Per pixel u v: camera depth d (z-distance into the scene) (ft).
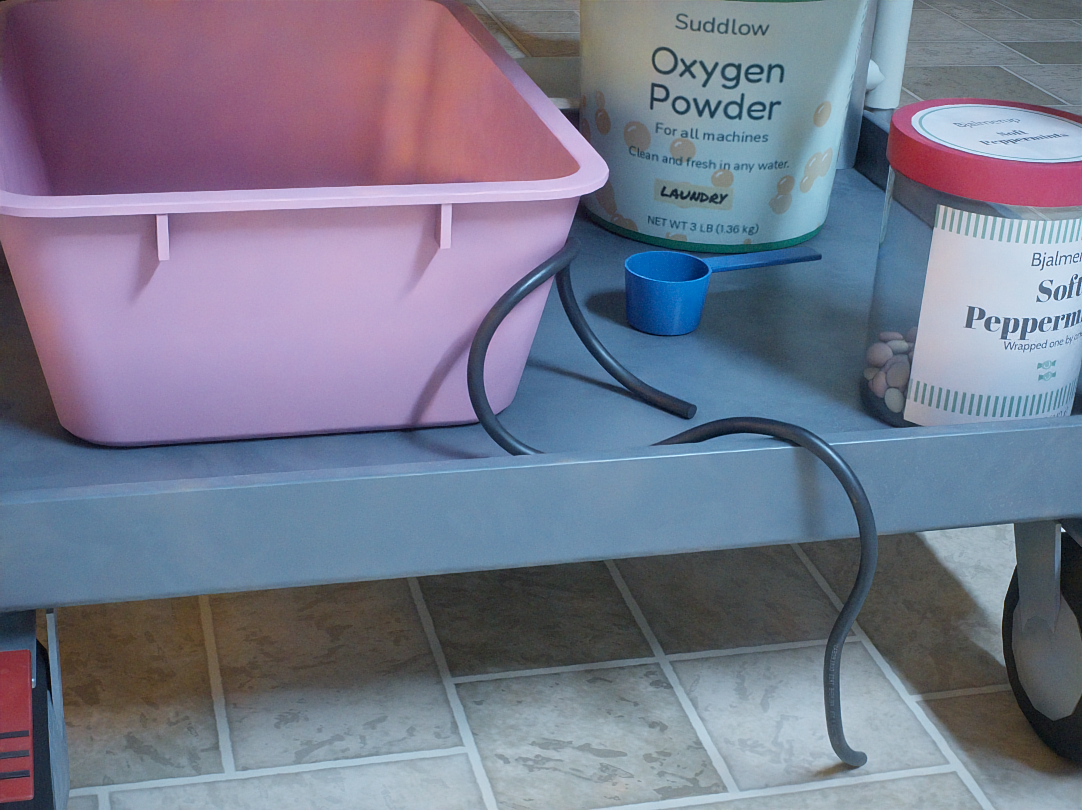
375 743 2.415
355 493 1.954
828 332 2.639
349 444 2.221
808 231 2.980
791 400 2.412
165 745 2.384
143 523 1.903
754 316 2.680
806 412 2.380
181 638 2.621
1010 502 2.200
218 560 1.947
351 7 2.905
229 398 2.154
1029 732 2.520
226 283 2.054
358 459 2.185
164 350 2.089
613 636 2.691
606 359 2.389
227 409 2.163
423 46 2.929
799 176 2.893
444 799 2.313
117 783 2.304
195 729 2.420
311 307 2.103
